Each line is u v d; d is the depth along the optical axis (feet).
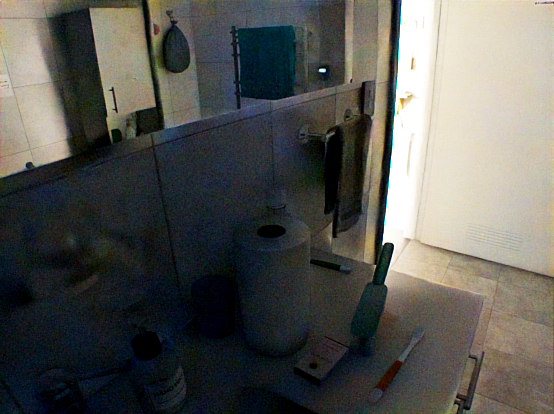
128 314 1.883
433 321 2.184
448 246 7.862
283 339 1.930
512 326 5.697
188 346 2.076
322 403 1.705
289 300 1.824
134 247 1.827
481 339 5.495
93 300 1.685
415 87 7.427
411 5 6.793
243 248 1.725
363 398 1.718
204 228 2.234
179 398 1.625
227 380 1.851
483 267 7.281
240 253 1.758
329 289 2.530
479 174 6.911
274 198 2.345
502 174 6.654
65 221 1.488
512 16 5.566
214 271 2.407
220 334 2.108
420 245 8.190
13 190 1.284
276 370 1.905
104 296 1.734
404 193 8.521
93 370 1.352
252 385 1.829
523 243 6.886
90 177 1.541
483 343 5.418
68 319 1.591
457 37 6.175
